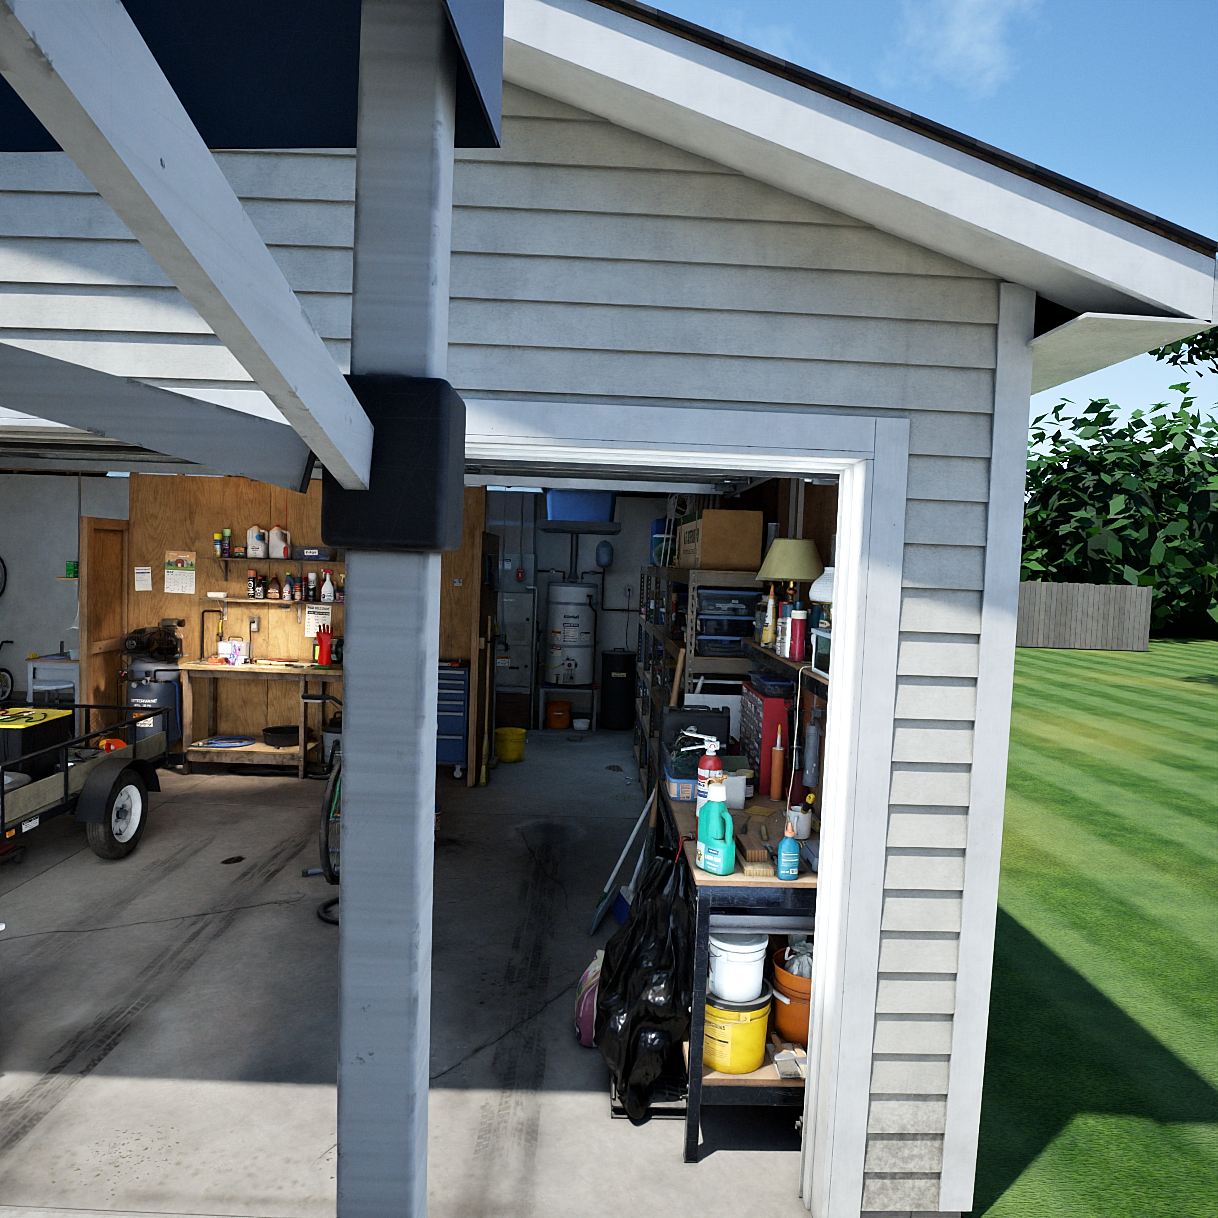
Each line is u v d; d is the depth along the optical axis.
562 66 1.991
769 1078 2.624
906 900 2.298
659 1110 2.863
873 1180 2.342
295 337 0.210
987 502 2.241
